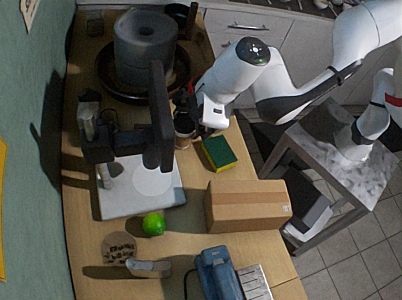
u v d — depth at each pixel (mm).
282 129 2153
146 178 650
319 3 1510
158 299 545
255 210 666
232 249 691
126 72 714
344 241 1886
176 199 664
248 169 839
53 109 548
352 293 1702
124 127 708
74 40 750
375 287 1801
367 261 1884
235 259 681
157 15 738
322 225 1703
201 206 711
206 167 776
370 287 1784
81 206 553
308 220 1544
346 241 1894
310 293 1581
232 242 701
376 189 1170
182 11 1019
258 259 710
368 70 2210
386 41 593
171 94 798
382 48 2009
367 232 2018
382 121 1033
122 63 690
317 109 1261
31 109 392
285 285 705
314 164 1117
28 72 374
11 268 235
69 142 605
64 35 658
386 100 955
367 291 1758
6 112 283
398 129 2926
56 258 416
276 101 559
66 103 645
